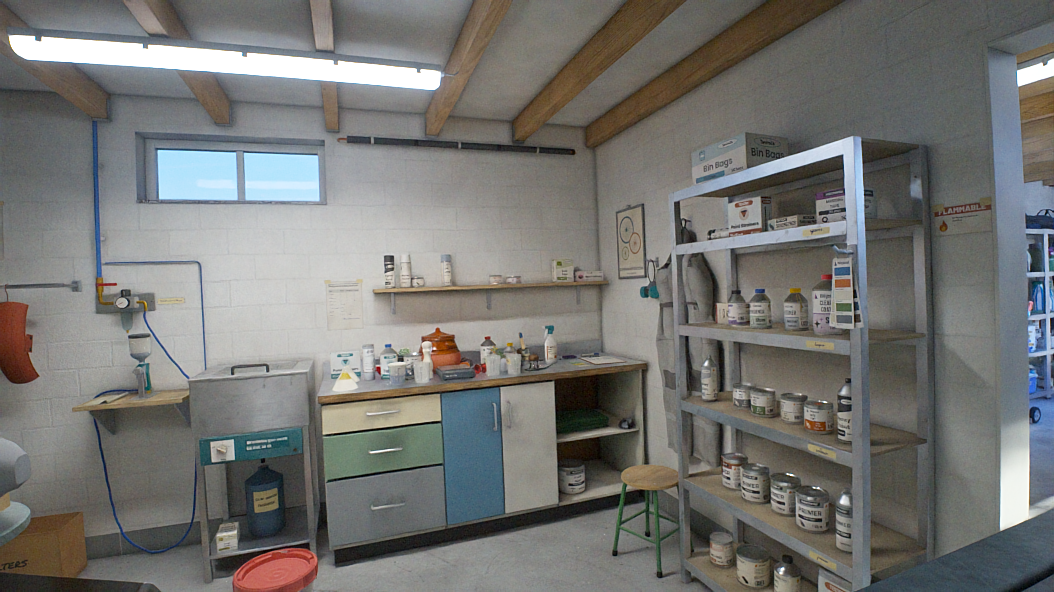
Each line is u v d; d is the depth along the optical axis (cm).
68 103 255.2
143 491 266.9
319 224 299.4
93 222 259.5
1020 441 140.4
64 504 254.0
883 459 170.6
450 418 266.3
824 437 161.0
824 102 186.8
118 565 252.1
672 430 275.0
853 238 142.6
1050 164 482.4
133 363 265.9
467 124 331.0
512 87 283.7
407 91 282.7
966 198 143.4
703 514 264.2
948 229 148.4
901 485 164.7
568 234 356.2
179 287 273.8
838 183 183.2
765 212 189.2
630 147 318.2
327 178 301.0
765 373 220.7
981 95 138.1
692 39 233.4
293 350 294.2
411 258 318.3
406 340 317.0
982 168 139.0
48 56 171.6
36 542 225.5
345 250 304.5
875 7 165.7
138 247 266.9
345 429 248.0
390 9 198.6
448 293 326.4
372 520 252.2
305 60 198.2
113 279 262.8
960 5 141.3
